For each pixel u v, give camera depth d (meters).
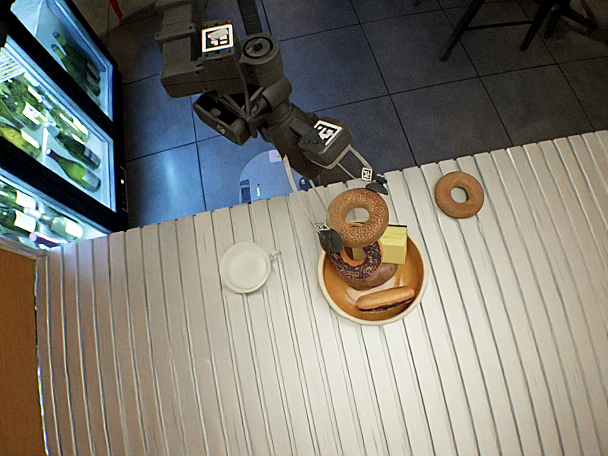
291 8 1.911
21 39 1.001
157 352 0.729
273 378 0.699
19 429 0.630
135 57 1.904
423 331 0.703
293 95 1.739
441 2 1.855
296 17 1.888
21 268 0.761
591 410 0.630
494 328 0.692
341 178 1.596
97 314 0.774
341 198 0.616
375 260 0.637
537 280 0.712
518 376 0.661
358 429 0.671
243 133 0.413
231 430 0.676
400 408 0.676
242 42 0.373
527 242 0.734
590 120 1.588
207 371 0.712
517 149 0.796
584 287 0.696
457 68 1.719
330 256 0.679
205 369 0.713
